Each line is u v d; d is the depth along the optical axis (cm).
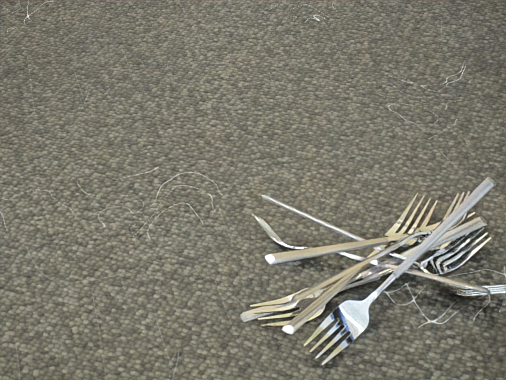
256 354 77.5
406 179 90.9
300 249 82.6
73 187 92.4
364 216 87.7
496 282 81.5
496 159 92.2
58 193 91.9
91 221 89.0
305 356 77.1
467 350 76.7
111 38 109.5
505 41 105.4
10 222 89.4
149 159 94.7
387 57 104.4
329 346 76.7
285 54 105.7
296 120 97.7
